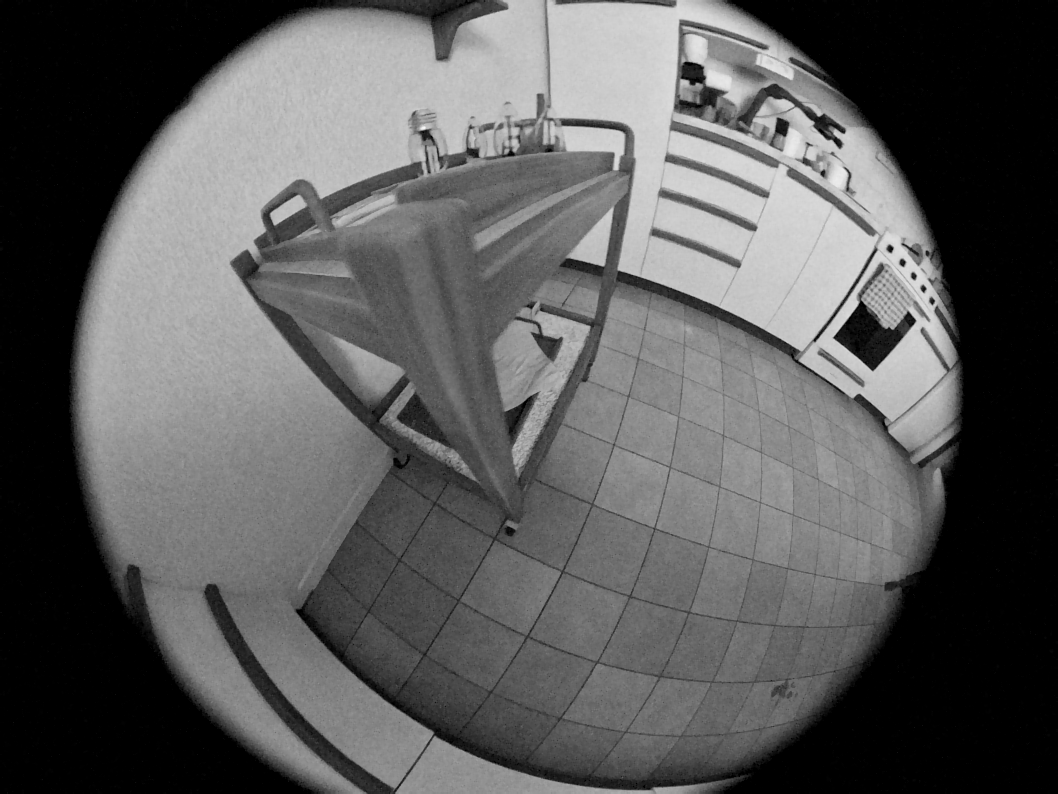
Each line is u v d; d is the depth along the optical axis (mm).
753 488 588
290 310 161
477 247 113
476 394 114
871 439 523
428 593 517
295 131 155
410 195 76
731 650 314
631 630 428
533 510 643
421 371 94
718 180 560
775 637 278
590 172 240
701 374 868
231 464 267
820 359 718
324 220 109
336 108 179
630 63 336
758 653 270
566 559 561
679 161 575
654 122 510
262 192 177
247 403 287
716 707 203
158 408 125
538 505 650
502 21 204
